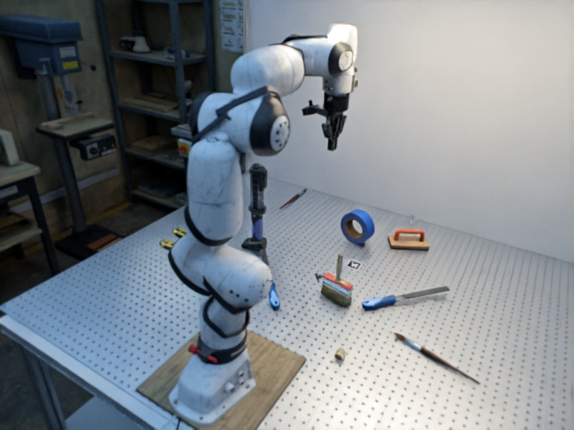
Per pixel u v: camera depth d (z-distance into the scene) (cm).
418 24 159.0
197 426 98.8
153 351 119.2
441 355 121.6
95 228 325.9
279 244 169.0
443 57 159.0
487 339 127.7
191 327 127.7
